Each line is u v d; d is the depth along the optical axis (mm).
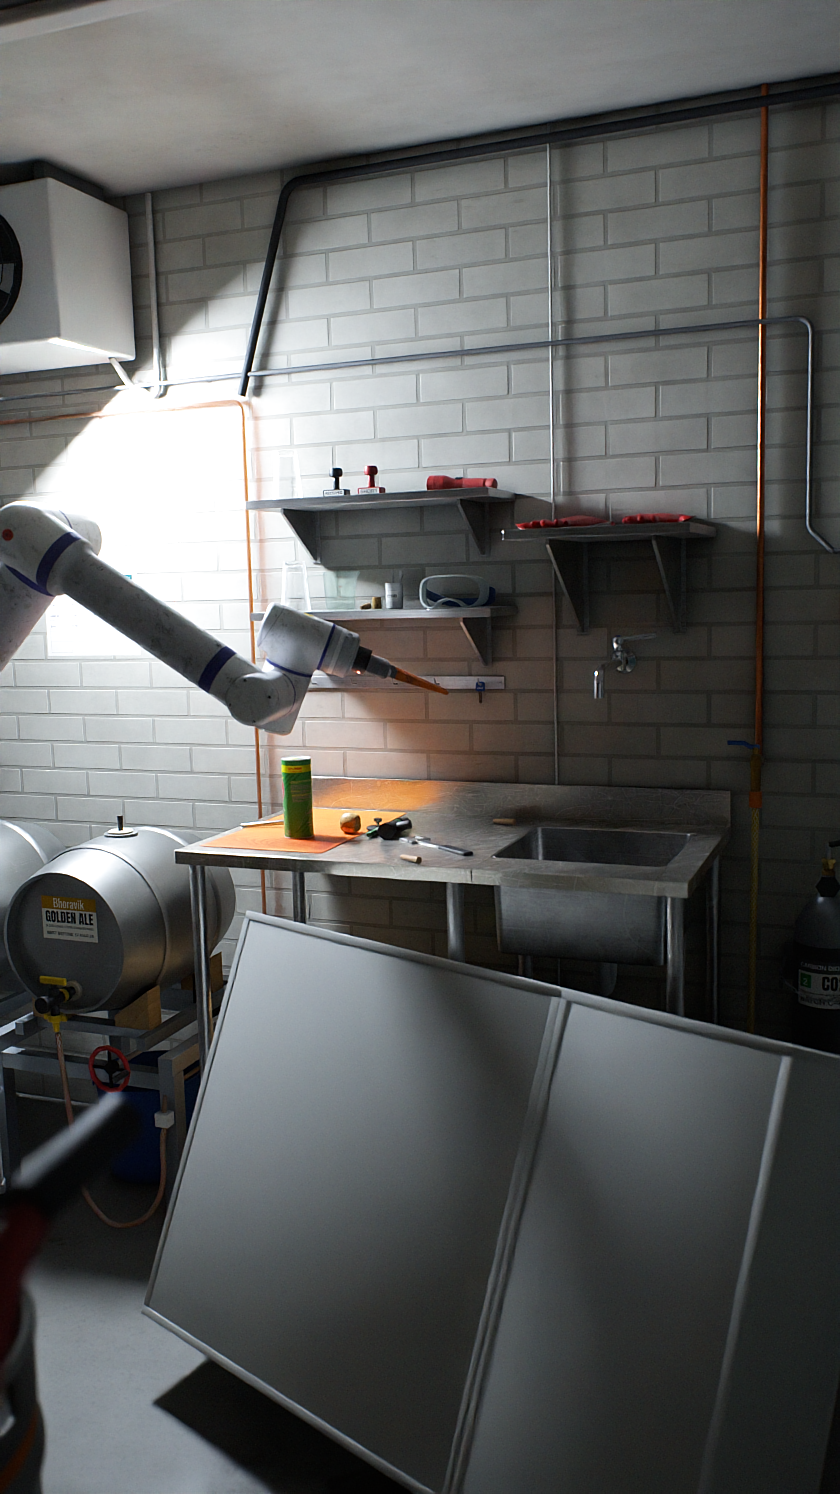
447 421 2908
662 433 2729
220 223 3057
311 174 2922
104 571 2409
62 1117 3493
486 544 2909
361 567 3040
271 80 2459
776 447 2645
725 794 2770
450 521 2939
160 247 3127
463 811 3011
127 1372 2339
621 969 2930
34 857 3213
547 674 2900
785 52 2394
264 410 3080
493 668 2948
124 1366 2358
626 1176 1741
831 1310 1776
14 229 2882
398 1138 2022
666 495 2744
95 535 2621
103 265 3022
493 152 2762
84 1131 703
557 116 2690
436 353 2871
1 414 3375
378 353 2949
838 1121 1747
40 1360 2383
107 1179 3115
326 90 2516
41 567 2397
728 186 2611
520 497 2868
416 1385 1871
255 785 3234
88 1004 2848
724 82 2531
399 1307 1930
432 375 2907
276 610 2485
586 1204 1769
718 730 2771
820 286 2571
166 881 2902
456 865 2466
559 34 2288
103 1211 2954
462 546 2936
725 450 2685
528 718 2932
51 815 3494
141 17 2175
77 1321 2508
